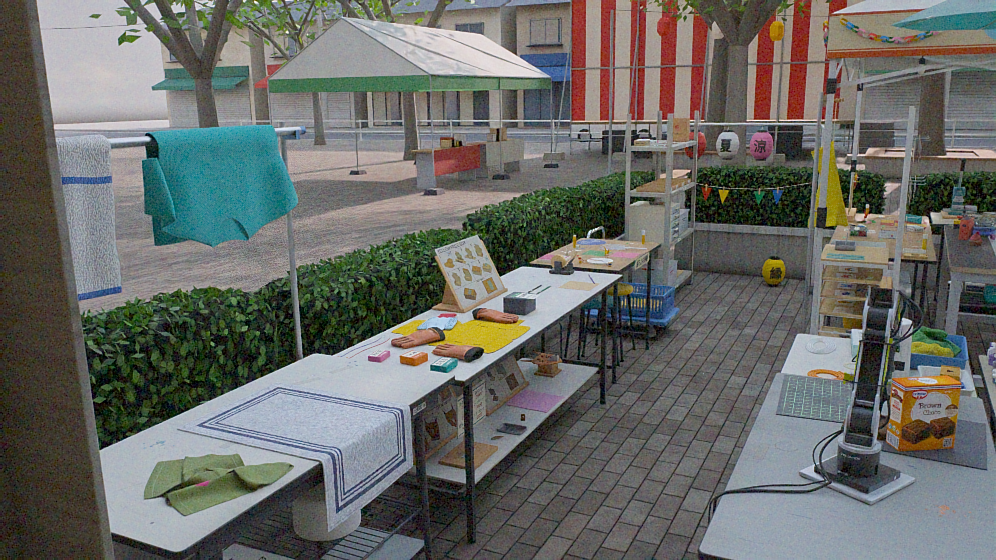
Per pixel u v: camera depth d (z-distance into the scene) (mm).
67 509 325
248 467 2012
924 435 2077
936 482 1924
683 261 7648
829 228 7076
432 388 2596
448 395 3582
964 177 6567
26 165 291
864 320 1995
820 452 1953
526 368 4354
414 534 3131
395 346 3171
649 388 4640
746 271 7410
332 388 2611
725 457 3744
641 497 3388
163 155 2230
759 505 1831
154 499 1905
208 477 1947
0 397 329
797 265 7201
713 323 5905
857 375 1968
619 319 5067
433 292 4165
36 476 330
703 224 7486
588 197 6129
